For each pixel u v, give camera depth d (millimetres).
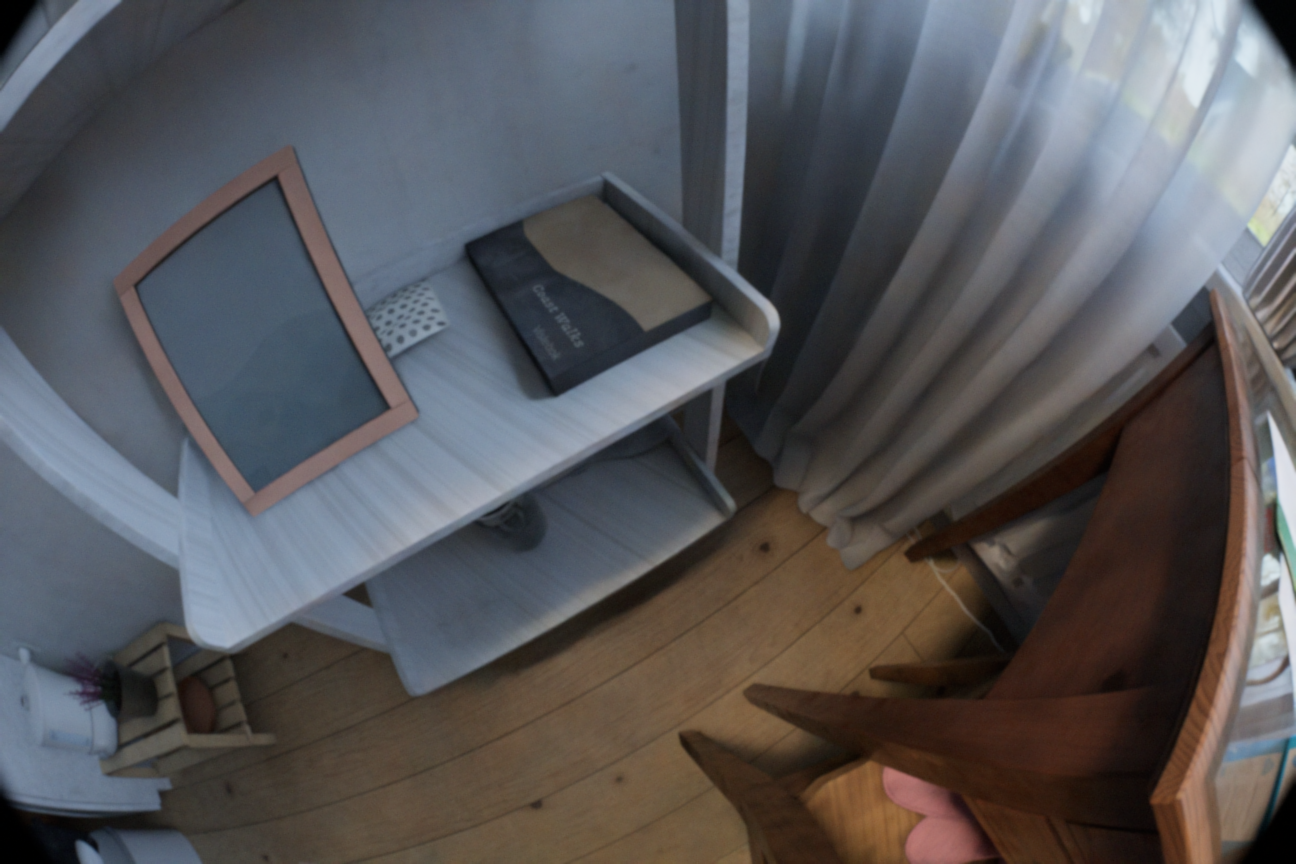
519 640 538
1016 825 106
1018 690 158
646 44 330
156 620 431
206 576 227
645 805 558
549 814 545
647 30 317
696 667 686
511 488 288
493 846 502
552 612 559
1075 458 357
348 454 290
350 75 218
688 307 338
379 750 578
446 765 579
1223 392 106
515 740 615
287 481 270
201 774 441
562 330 327
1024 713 132
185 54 108
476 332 360
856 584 750
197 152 172
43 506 170
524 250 380
